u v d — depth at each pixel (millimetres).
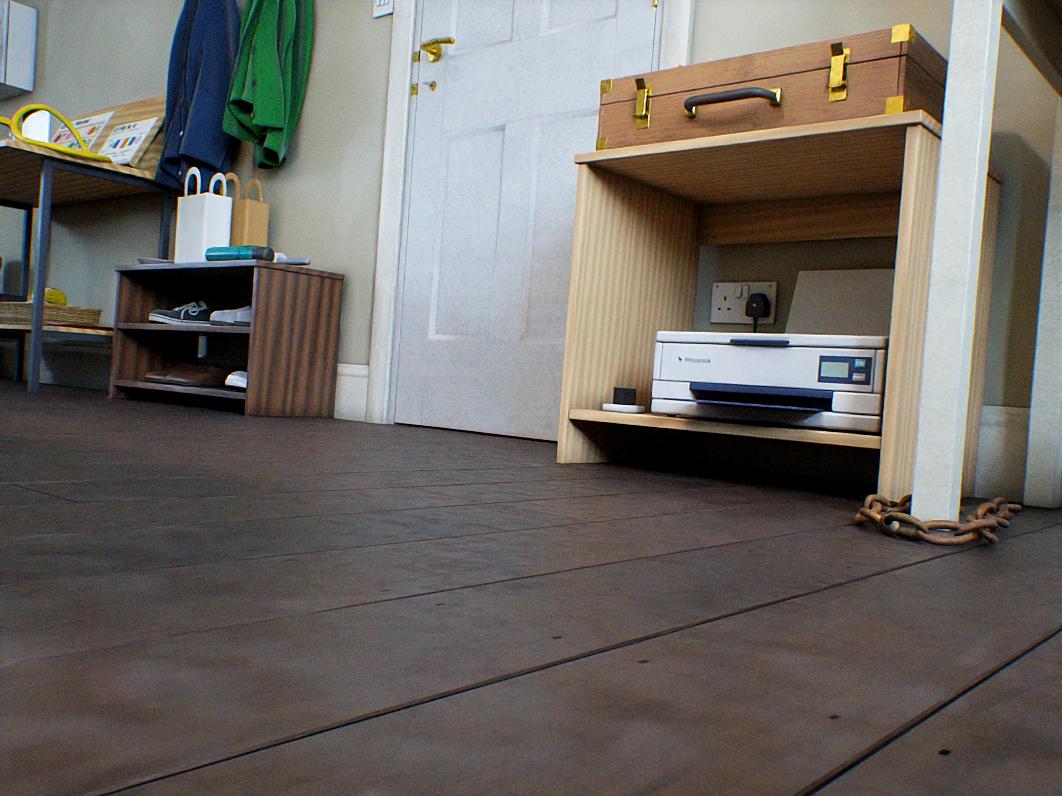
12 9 4142
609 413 1687
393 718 390
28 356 4134
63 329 3121
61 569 614
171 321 2979
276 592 590
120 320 3078
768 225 1945
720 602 654
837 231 1853
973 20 1144
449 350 2558
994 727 436
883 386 1435
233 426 2121
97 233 3819
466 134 2559
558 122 2363
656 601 642
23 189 3694
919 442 1165
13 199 3962
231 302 3155
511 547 813
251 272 2777
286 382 2685
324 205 2914
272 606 555
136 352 3126
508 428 2416
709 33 2085
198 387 2843
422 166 2648
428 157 2634
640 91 1662
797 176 1721
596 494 1278
